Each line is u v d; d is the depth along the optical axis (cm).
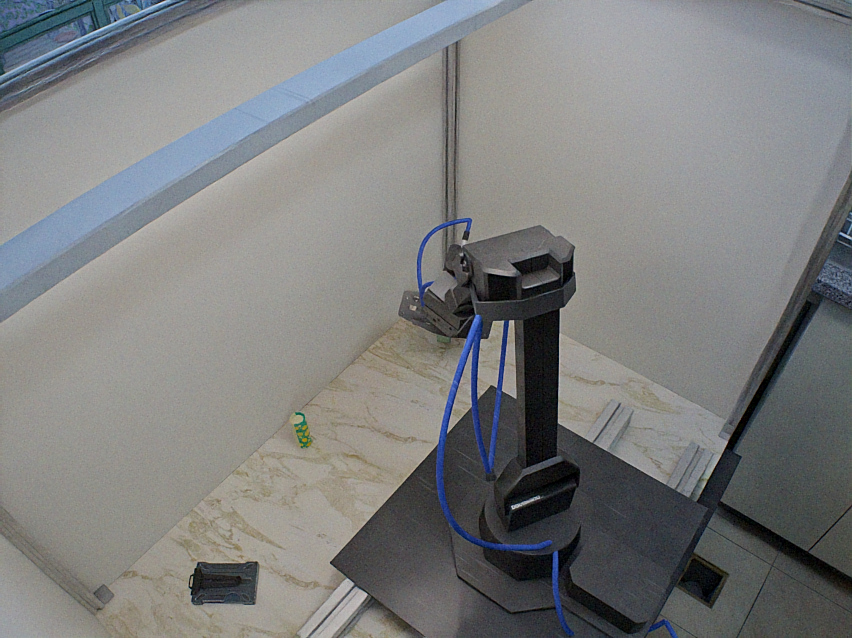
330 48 77.6
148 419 80.7
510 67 92.6
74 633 55.4
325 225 92.8
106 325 69.1
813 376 128.1
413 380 113.4
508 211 110.4
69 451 72.0
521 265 62.6
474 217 116.5
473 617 81.2
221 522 95.1
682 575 166.7
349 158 90.3
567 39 84.2
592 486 93.9
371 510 96.7
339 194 92.2
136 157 63.0
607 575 79.3
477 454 97.9
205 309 80.8
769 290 87.4
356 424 107.2
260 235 83.0
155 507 89.2
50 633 44.9
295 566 90.6
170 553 91.5
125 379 74.7
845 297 111.0
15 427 64.3
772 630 154.4
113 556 85.9
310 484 99.7
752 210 82.1
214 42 64.0
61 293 62.6
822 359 124.3
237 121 38.4
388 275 112.8
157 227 69.1
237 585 87.2
